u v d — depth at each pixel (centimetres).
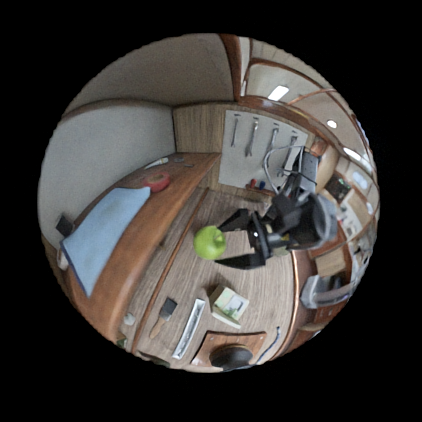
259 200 54.5
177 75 6.3
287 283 17.5
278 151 29.5
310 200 8.2
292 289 14.7
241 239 34.6
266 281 20.4
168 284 20.0
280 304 11.9
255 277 22.3
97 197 12.9
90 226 6.6
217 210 47.1
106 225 7.7
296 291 12.8
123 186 16.2
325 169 70.7
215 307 11.4
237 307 11.4
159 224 8.7
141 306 11.3
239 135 31.3
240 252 30.2
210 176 53.7
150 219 9.1
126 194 13.4
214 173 51.3
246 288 19.7
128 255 5.5
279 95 28.2
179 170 22.8
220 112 26.3
